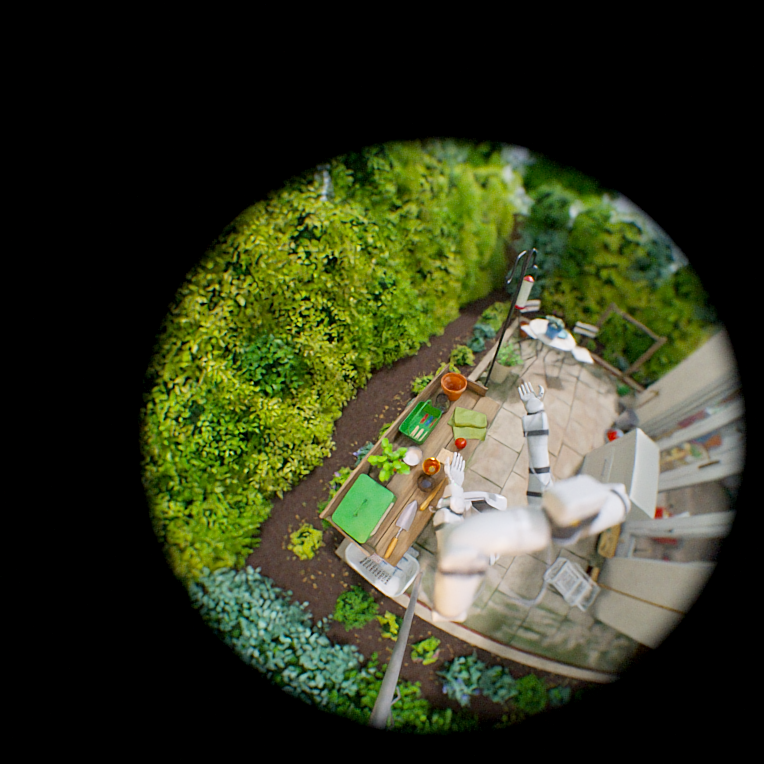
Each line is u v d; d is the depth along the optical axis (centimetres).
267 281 68.8
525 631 108.6
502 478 173.1
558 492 28.0
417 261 168.3
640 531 120.5
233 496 103.7
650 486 93.7
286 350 104.4
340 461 170.3
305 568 123.2
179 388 52.0
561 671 79.6
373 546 74.1
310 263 85.1
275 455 119.9
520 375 233.2
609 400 225.3
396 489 86.3
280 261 69.3
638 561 96.8
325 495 154.9
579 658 87.4
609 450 143.8
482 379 226.4
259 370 86.0
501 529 29.8
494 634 109.0
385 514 75.6
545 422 59.5
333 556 131.4
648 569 83.3
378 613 112.5
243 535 105.8
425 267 168.3
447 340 252.1
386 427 171.0
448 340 252.1
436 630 108.2
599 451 160.5
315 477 161.8
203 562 68.6
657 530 100.8
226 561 88.6
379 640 100.8
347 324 148.5
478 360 234.9
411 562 137.5
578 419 206.5
